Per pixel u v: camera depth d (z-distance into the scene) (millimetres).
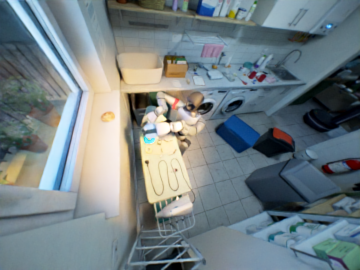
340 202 1339
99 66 724
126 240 792
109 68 939
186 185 893
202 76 1728
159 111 893
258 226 1395
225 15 1415
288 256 676
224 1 1253
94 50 649
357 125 3158
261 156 2168
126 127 1478
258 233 1085
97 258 394
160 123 664
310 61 2033
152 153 992
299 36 1947
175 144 1072
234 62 2082
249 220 1474
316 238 822
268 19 1333
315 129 2757
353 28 1603
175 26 1433
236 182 1834
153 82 1442
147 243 1310
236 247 902
